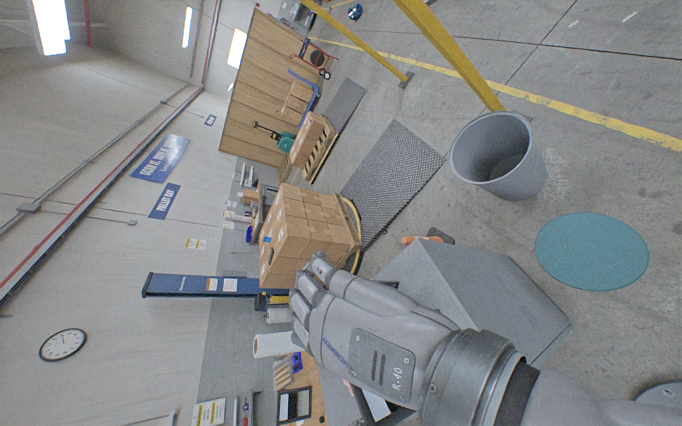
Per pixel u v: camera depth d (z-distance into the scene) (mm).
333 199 3073
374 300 126
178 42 8020
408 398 102
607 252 683
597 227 717
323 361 136
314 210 2610
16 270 2169
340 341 126
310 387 1323
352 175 3030
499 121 1080
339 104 4034
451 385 78
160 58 8182
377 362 111
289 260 2337
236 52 8912
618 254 660
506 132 1154
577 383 73
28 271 2248
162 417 2055
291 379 1545
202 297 2964
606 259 682
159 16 7341
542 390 66
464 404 72
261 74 5382
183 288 2770
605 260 683
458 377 79
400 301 122
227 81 9504
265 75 5426
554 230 823
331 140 3903
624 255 648
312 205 2670
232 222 4645
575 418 57
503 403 70
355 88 3671
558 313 936
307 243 2219
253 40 4829
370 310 125
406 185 2150
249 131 6333
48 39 2285
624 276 639
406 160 2236
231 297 3182
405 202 2105
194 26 7841
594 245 714
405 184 2165
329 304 139
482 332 95
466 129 1172
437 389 83
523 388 72
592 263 709
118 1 6761
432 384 85
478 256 921
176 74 8718
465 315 524
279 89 5768
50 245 2490
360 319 124
